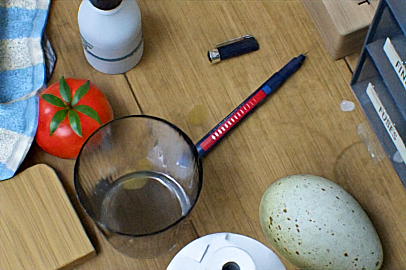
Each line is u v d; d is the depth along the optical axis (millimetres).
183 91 783
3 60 781
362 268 703
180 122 774
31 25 787
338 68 792
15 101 742
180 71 789
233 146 768
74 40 797
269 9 809
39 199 733
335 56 786
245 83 786
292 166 763
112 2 705
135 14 738
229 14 807
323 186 698
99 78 786
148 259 737
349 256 694
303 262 698
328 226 685
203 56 794
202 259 487
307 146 769
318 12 781
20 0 797
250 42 787
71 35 798
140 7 807
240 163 764
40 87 757
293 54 795
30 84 770
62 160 762
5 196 733
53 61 786
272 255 486
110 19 725
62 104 732
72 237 723
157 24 803
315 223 684
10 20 792
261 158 765
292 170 762
